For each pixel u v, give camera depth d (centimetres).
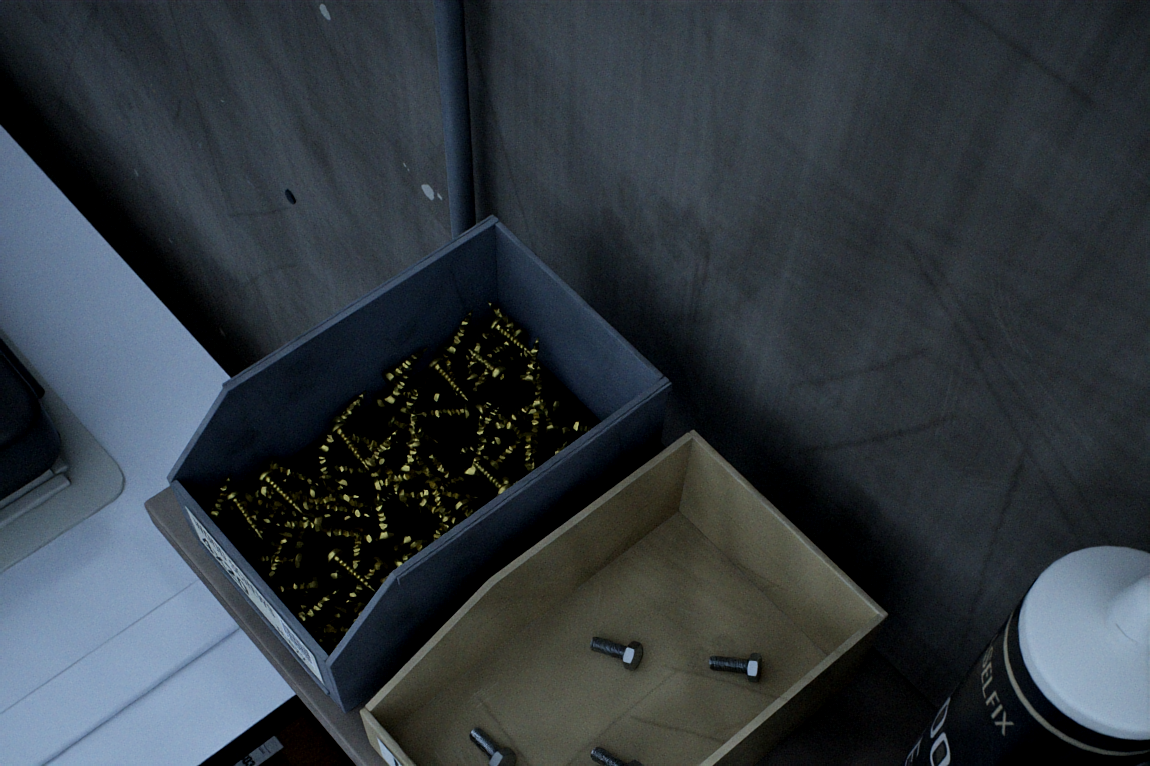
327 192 77.4
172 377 102.8
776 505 58.1
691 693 52.8
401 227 72.0
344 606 52.5
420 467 54.8
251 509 53.7
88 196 126.7
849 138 40.6
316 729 157.6
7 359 92.6
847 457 51.4
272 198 85.6
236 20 72.5
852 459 51.2
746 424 55.9
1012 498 45.0
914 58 36.7
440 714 51.9
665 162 49.0
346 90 66.9
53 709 89.9
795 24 39.5
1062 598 31.5
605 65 48.2
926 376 44.6
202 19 76.3
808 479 54.7
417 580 47.9
